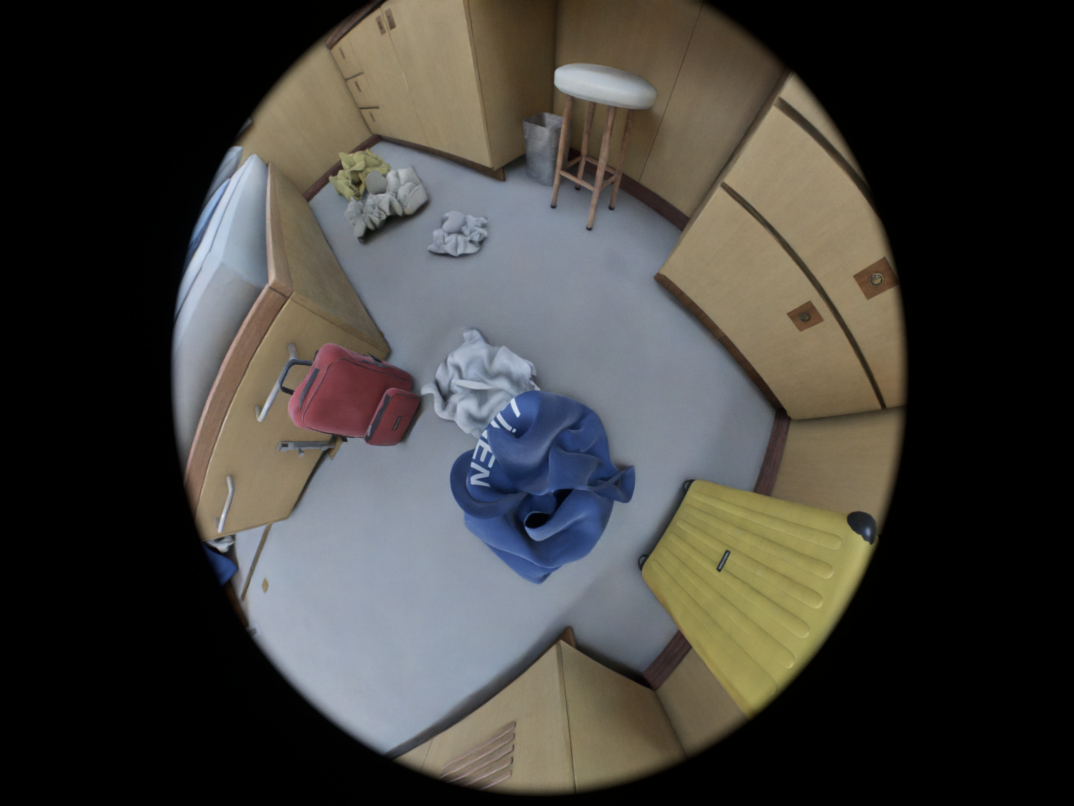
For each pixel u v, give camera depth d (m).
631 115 0.400
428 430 0.530
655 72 0.346
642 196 0.747
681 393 0.559
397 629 0.374
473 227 0.647
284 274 0.226
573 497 0.385
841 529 0.098
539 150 0.644
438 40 0.291
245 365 0.194
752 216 0.265
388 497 0.480
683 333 0.607
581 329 0.604
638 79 0.305
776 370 0.418
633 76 0.313
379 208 0.627
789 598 0.112
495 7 0.228
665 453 0.517
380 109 0.686
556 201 0.710
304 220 0.540
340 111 0.683
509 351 0.533
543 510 0.416
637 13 0.223
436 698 0.310
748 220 0.276
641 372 0.574
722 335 0.576
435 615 0.399
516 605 0.418
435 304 0.626
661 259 0.683
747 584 0.176
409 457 0.511
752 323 0.412
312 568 0.393
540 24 0.323
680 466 0.507
